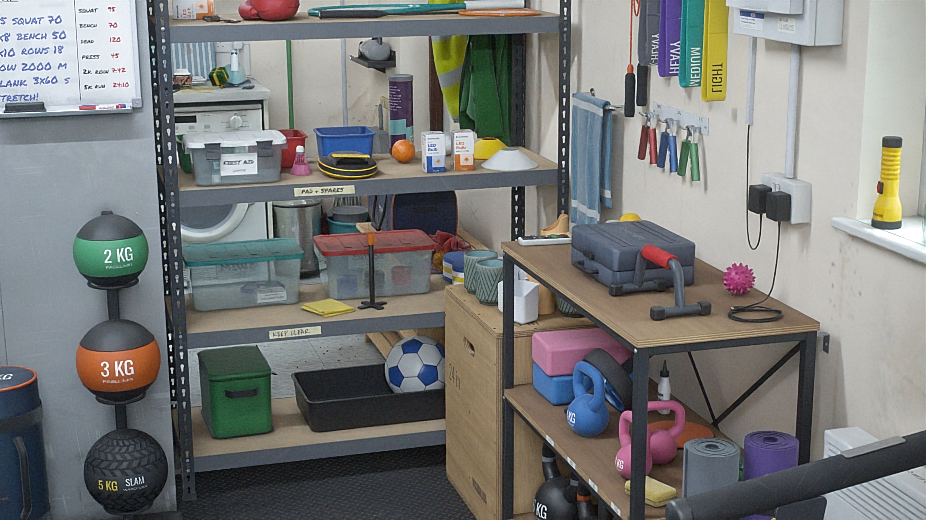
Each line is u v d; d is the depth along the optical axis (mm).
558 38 4337
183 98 6169
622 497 2956
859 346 2795
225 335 4021
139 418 3930
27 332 3785
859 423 2816
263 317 4147
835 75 2807
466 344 3963
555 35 4361
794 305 3035
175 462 4387
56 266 3766
